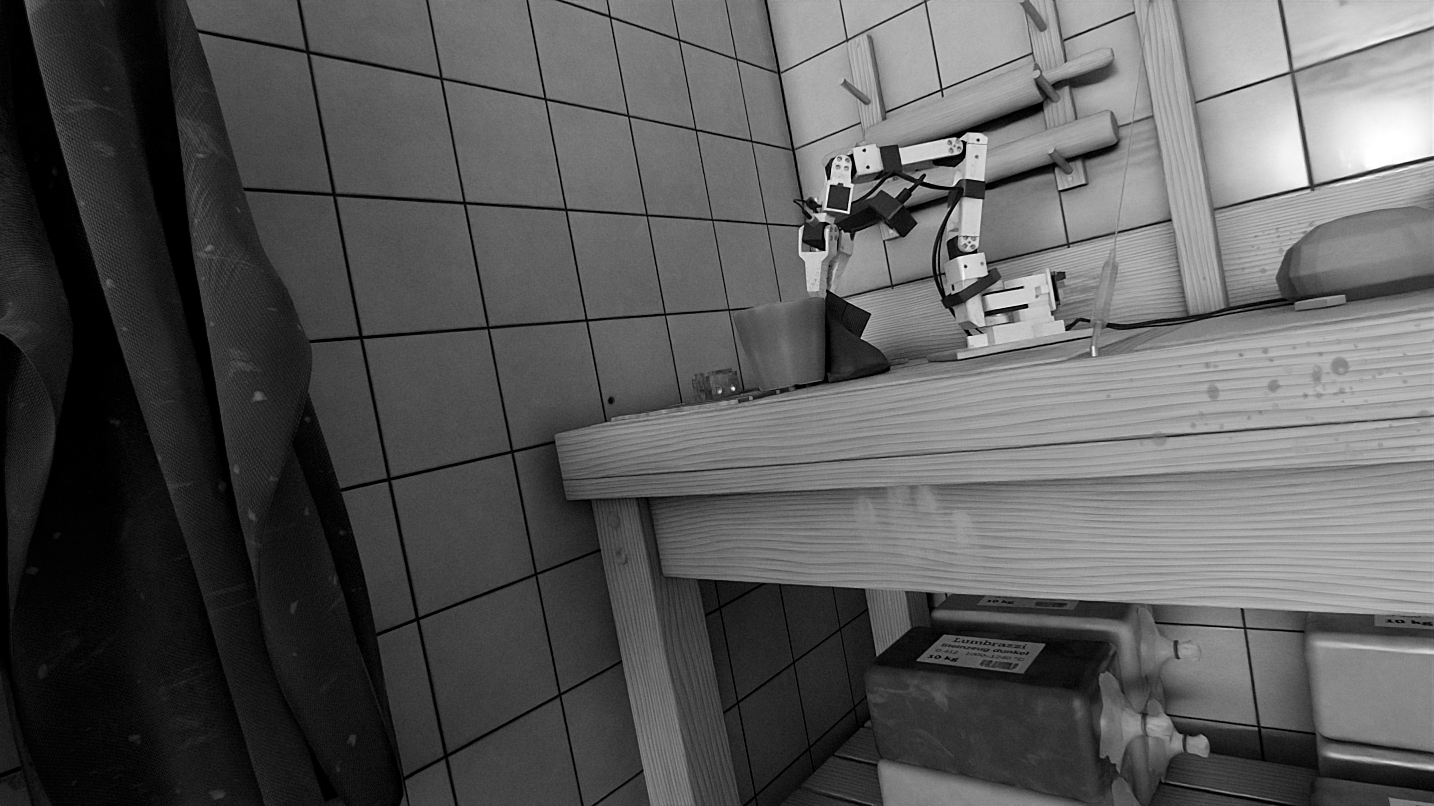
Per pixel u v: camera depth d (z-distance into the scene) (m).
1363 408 0.406
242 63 0.704
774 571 0.750
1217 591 0.499
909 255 1.304
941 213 1.256
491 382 0.870
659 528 0.851
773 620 1.209
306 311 0.723
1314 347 0.416
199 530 0.538
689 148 1.192
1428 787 0.723
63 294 0.508
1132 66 1.045
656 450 0.778
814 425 0.646
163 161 0.601
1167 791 0.938
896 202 0.810
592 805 0.904
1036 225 1.160
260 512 0.537
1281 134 0.947
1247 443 0.444
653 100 1.141
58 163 0.557
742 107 1.316
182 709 0.546
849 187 0.857
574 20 1.037
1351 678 0.758
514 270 0.913
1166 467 0.474
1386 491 0.434
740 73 1.324
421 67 0.849
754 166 1.322
